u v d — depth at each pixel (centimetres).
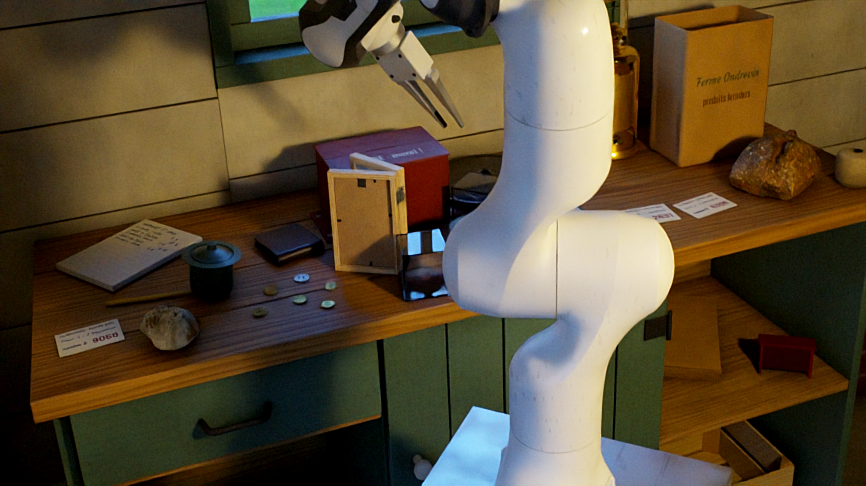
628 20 217.4
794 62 237.1
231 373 150.0
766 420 236.9
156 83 186.9
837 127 249.0
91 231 191.5
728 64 198.5
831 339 209.6
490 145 216.4
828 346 210.9
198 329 151.0
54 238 189.5
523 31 90.0
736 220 180.3
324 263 174.0
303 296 163.1
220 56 187.9
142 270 173.0
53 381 145.2
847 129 250.4
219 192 198.8
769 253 225.0
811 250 210.9
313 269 172.2
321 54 127.4
